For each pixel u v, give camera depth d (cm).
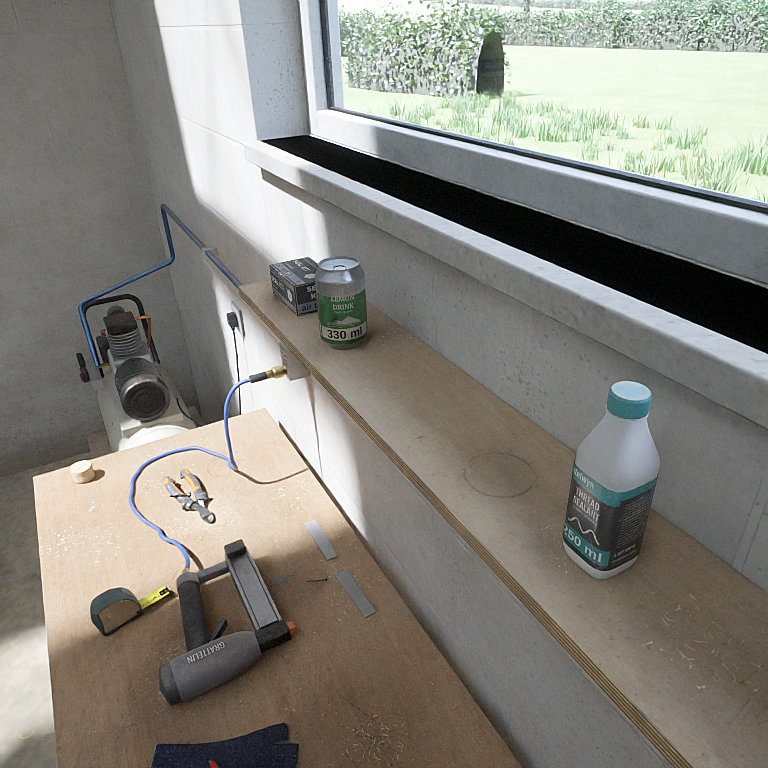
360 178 93.8
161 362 306.1
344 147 116.3
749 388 41.4
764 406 40.8
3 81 229.3
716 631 44.9
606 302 51.5
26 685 200.0
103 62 241.3
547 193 73.5
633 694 41.1
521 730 92.9
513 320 67.1
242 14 115.5
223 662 98.7
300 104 127.6
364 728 94.6
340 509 146.0
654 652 43.7
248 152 123.6
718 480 49.2
